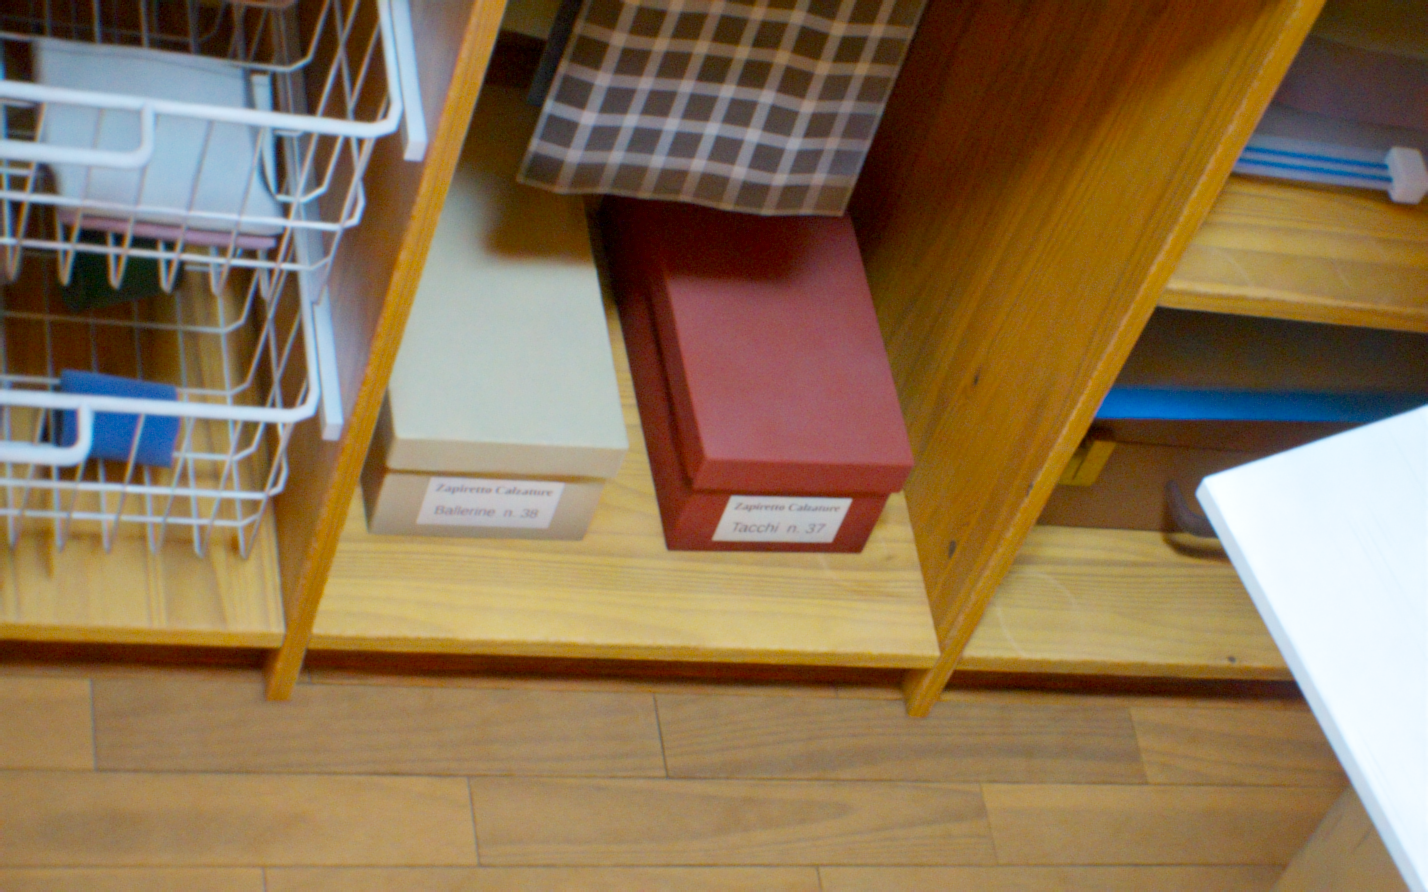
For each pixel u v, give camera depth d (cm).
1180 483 246.6
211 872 207.1
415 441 210.6
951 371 234.6
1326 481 146.6
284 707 216.7
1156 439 241.0
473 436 212.5
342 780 215.4
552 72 211.8
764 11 199.8
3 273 208.7
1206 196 200.3
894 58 206.5
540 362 218.8
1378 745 138.2
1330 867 155.3
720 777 229.4
